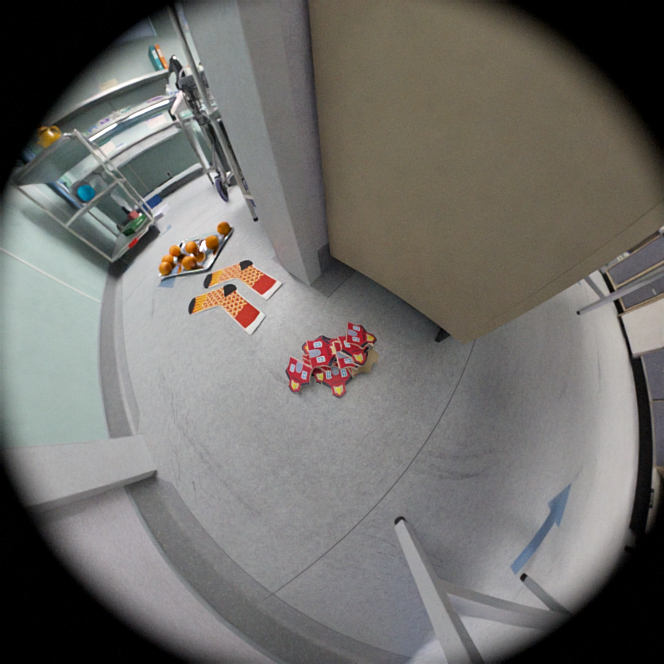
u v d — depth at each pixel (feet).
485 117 0.219
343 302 1.713
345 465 1.121
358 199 0.899
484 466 1.009
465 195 0.497
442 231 0.722
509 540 0.583
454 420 1.230
